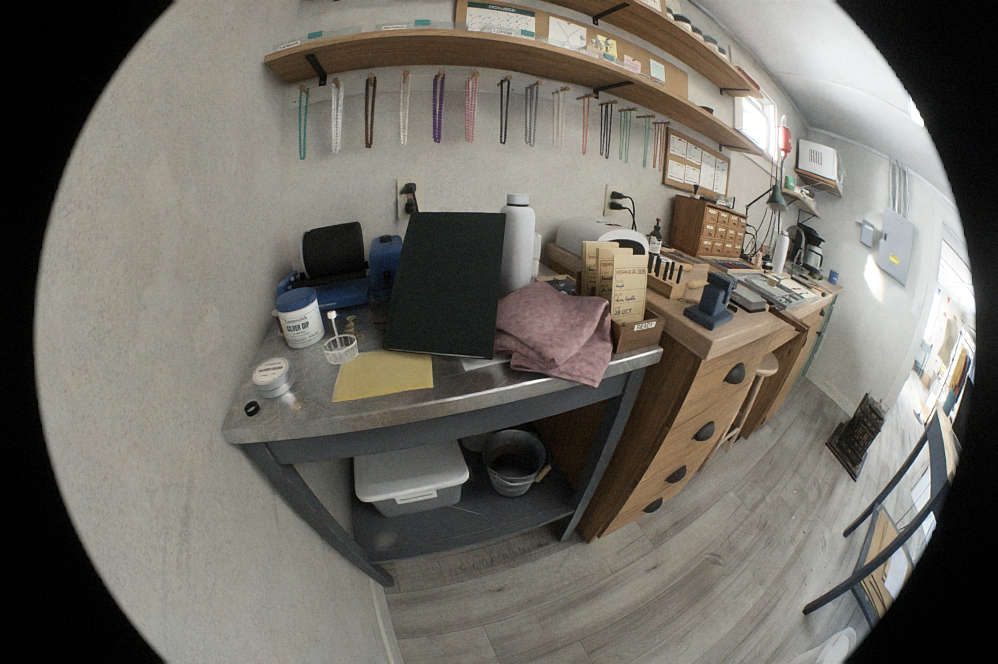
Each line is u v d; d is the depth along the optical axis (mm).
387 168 646
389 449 405
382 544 640
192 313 236
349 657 274
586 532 905
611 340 460
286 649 147
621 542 891
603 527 815
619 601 679
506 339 434
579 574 794
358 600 495
